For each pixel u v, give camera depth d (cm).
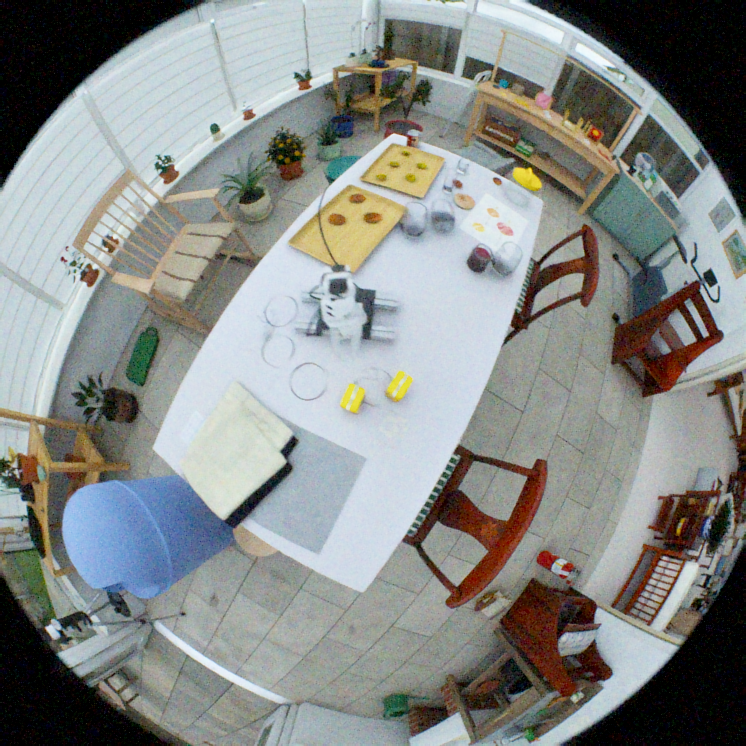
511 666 85.0
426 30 120.9
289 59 101.2
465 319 81.7
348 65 122.1
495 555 58.0
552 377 152.1
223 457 71.6
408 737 69.8
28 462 54.3
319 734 63.7
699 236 67.5
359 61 118.6
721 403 145.5
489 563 57.5
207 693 93.8
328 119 198.2
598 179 158.9
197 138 113.9
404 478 73.4
